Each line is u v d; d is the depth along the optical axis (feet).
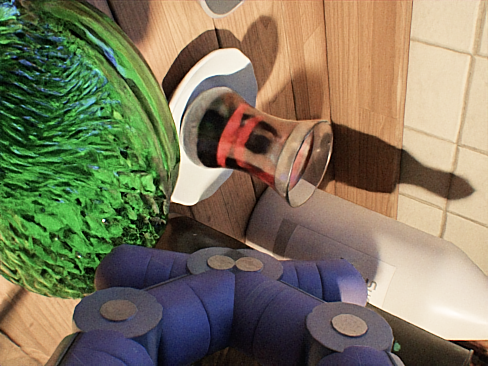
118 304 0.469
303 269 0.552
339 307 0.493
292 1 1.434
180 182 1.230
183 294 0.492
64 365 0.403
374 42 1.570
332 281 0.547
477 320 1.426
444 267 1.442
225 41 1.250
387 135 1.816
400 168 1.968
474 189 1.839
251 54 1.359
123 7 0.965
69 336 0.439
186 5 1.099
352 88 1.748
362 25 1.550
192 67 1.097
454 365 0.980
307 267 0.555
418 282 1.439
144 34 1.030
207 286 0.507
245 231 1.674
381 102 1.724
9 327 1.003
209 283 0.510
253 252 0.571
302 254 1.576
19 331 1.028
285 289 0.513
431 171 1.889
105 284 0.541
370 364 0.427
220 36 1.228
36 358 1.099
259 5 1.314
